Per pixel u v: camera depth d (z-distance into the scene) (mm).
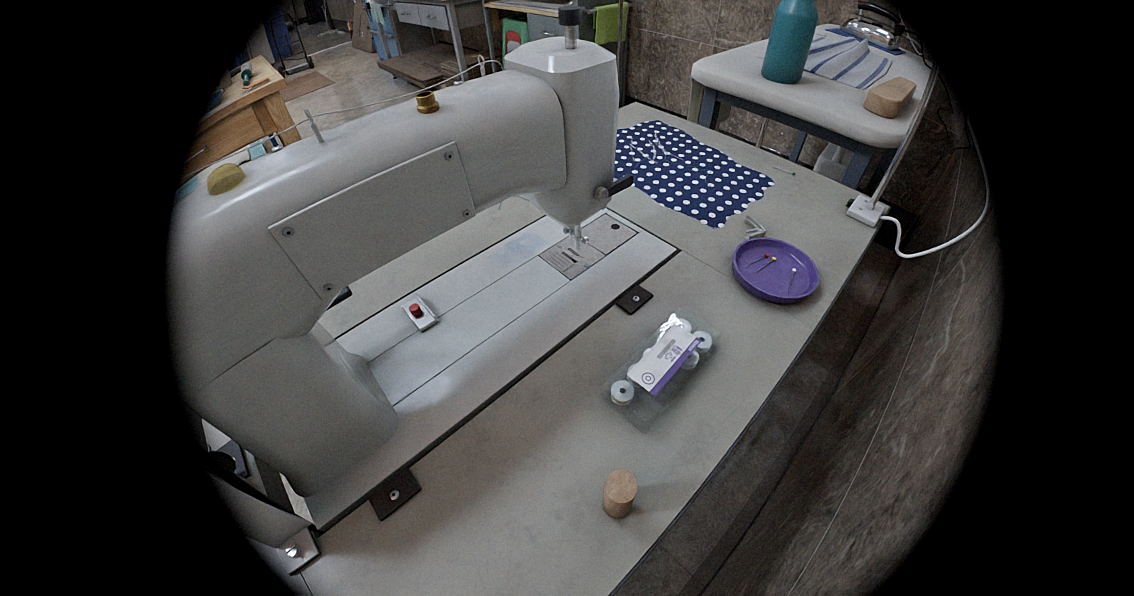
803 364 1202
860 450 458
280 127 1104
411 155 219
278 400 225
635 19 1903
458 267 458
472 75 2506
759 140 1552
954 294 467
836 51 800
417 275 453
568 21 262
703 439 313
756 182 580
